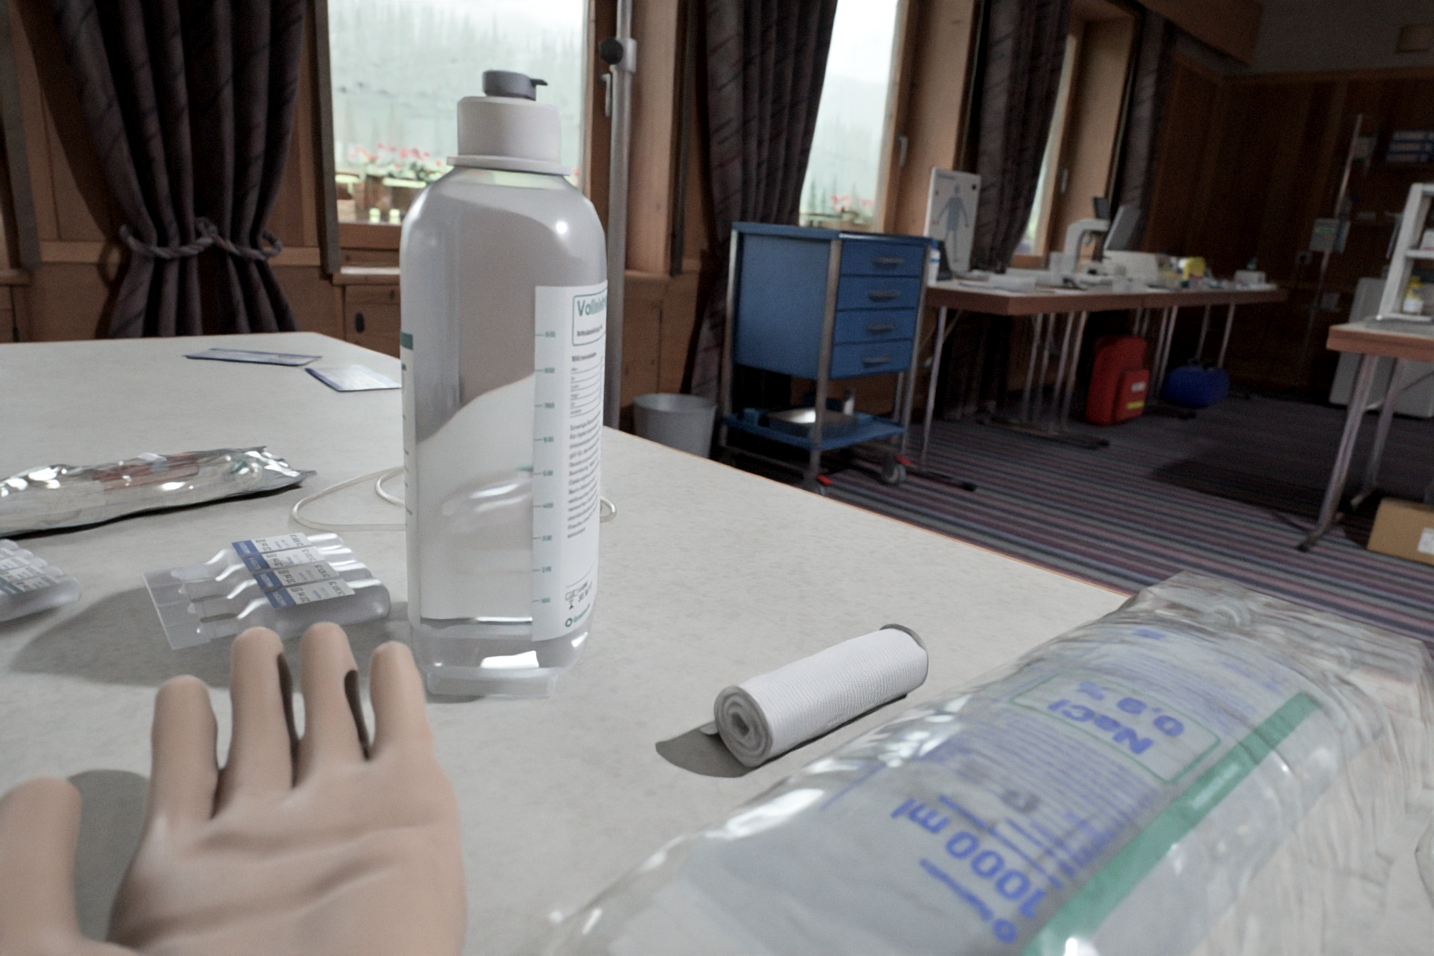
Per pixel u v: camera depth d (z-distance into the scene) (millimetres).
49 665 363
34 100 1861
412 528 343
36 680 352
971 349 4606
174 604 404
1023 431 4498
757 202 3244
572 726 348
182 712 263
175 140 1930
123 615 409
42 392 801
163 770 250
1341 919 276
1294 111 6439
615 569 502
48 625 395
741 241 3138
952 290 3309
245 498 571
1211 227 6915
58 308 1972
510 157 325
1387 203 6153
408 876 197
